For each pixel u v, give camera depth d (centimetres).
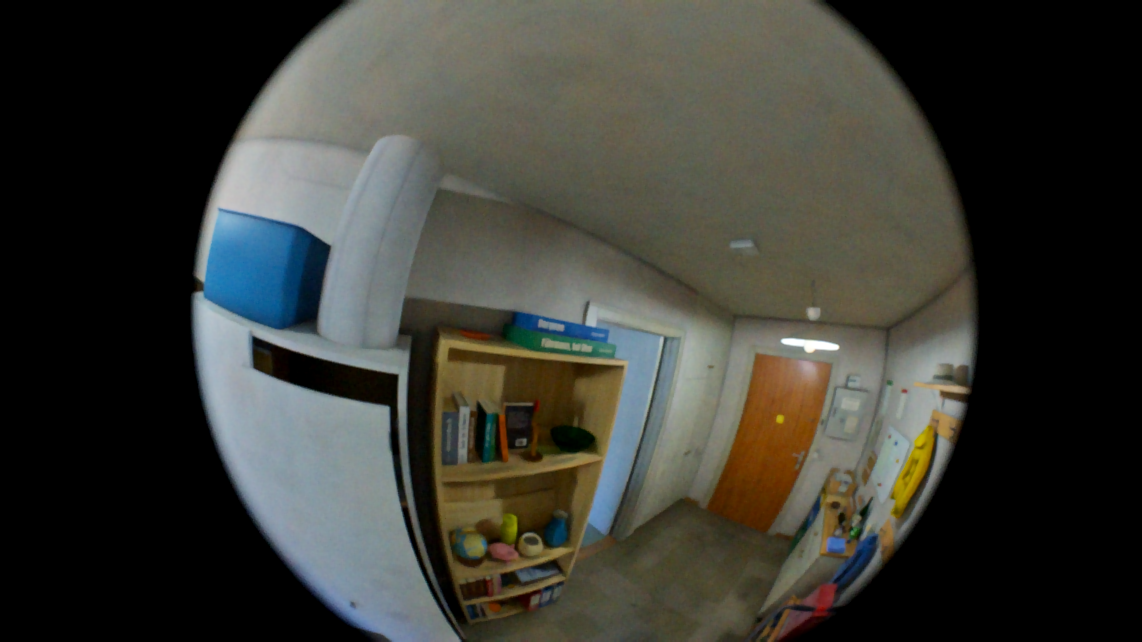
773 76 18.1
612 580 107.7
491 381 87.8
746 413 212.6
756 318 227.1
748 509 168.4
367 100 27.8
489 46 23.3
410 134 47.5
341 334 33.9
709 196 63.2
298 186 33.4
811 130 24.1
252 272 13.8
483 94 36.7
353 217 34.1
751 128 32.8
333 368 49.3
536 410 91.6
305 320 34.1
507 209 88.9
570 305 110.8
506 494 91.4
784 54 12.2
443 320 77.5
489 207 84.3
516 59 27.5
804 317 172.7
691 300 179.6
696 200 67.6
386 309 43.5
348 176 47.8
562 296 107.9
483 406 71.0
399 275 46.2
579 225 109.1
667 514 202.7
